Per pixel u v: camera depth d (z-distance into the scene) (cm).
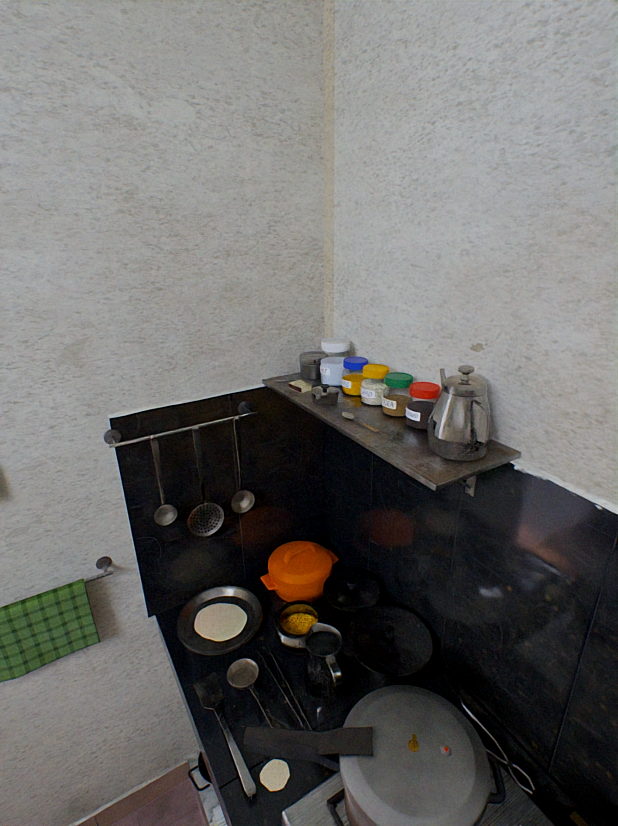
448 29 80.0
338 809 82.8
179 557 133.5
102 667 132.2
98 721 137.4
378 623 116.7
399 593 129.3
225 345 120.4
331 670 101.6
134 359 109.5
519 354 81.3
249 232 114.2
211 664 120.2
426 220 93.2
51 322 98.2
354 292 118.8
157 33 91.8
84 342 102.7
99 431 110.6
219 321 117.5
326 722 105.8
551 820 87.9
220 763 98.1
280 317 126.2
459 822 63.9
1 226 88.7
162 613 136.3
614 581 74.6
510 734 102.8
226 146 105.2
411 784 67.6
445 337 95.3
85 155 92.0
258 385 129.2
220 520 130.8
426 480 76.3
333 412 104.0
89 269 98.7
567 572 81.7
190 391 119.4
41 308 96.4
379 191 103.1
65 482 110.3
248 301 119.9
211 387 122.1
